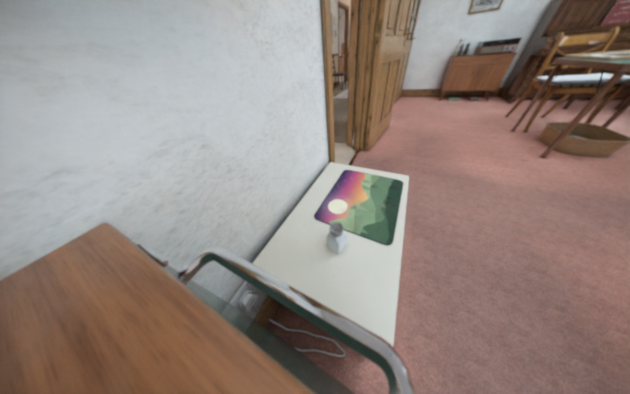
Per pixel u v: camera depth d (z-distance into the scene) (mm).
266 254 500
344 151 1879
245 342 89
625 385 505
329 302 388
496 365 559
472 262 823
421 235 964
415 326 655
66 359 89
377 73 1353
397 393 107
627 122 1813
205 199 341
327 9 560
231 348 87
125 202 236
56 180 183
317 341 646
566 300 675
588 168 1287
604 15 2005
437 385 537
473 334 622
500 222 985
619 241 838
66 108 179
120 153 221
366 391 540
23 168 165
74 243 154
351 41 1367
